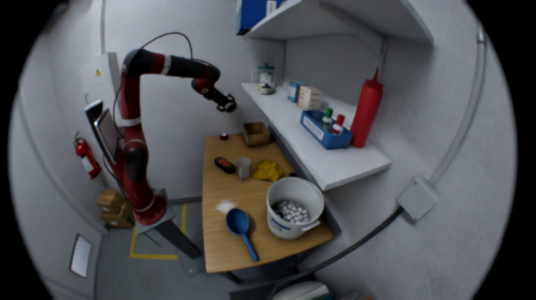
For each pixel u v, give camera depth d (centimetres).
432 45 11.0
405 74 21.3
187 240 93.6
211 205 65.8
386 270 27.5
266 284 67.5
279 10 26.0
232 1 62.6
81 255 47.3
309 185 56.8
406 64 20.0
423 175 21.1
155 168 122.5
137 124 54.3
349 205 48.5
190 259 107.7
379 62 26.5
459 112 10.3
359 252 41.4
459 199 10.7
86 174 87.9
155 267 92.4
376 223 35.5
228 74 95.8
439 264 10.8
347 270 46.4
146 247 106.3
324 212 61.0
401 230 26.0
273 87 73.0
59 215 37.3
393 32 16.9
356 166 27.1
